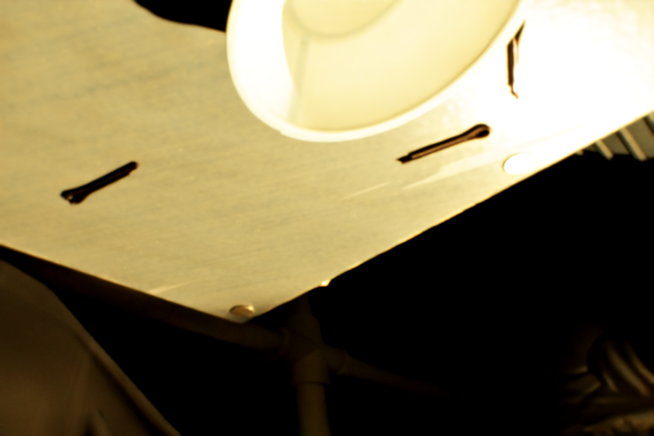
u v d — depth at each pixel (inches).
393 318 77.13
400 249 62.69
